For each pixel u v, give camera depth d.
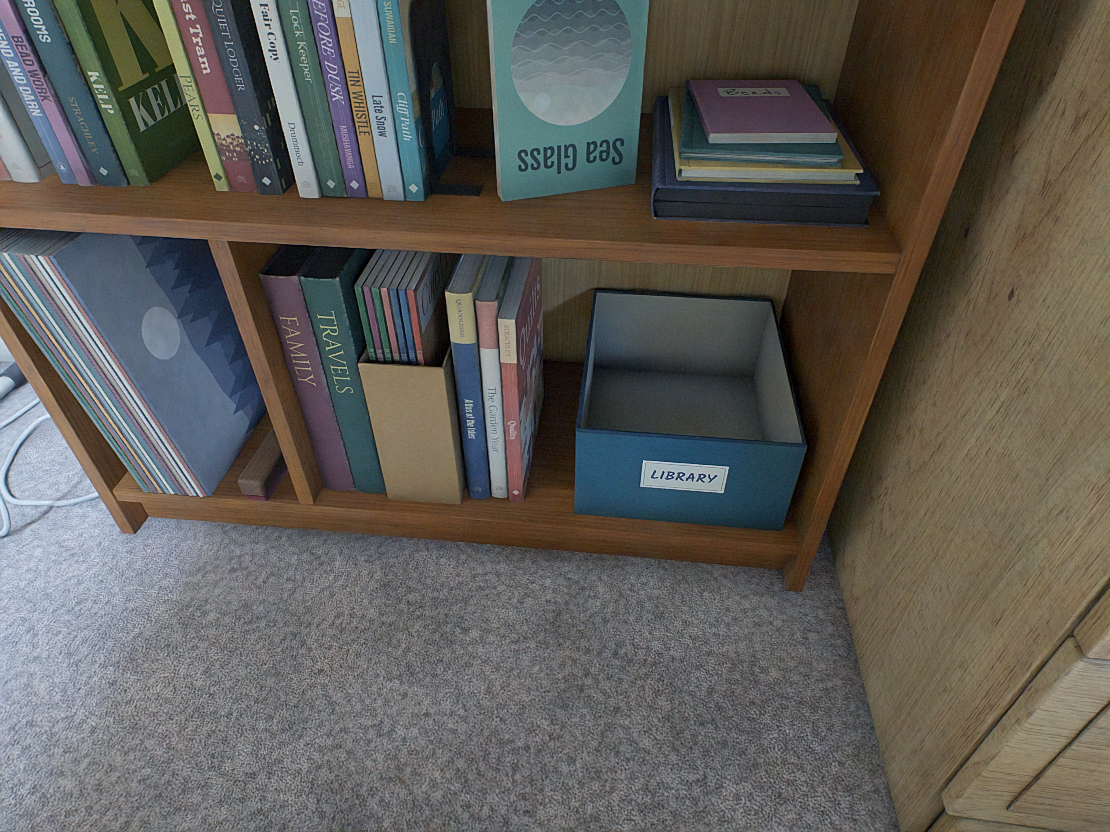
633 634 0.797
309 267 0.688
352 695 0.745
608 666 0.768
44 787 0.681
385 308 0.692
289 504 0.843
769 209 0.598
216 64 0.585
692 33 0.761
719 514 0.801
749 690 0.747
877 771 0.686
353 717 0.727
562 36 0.568
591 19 0.567
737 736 0.711
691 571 0.862
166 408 0.786
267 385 0.728
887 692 0.690
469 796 0.669
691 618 0.812
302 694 0.746
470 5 0.767
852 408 0.658
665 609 0.821
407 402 0.744
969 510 0.556
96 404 0.771
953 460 0.587
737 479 0.763
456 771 0.686
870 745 0.705
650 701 0.738
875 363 0.624
